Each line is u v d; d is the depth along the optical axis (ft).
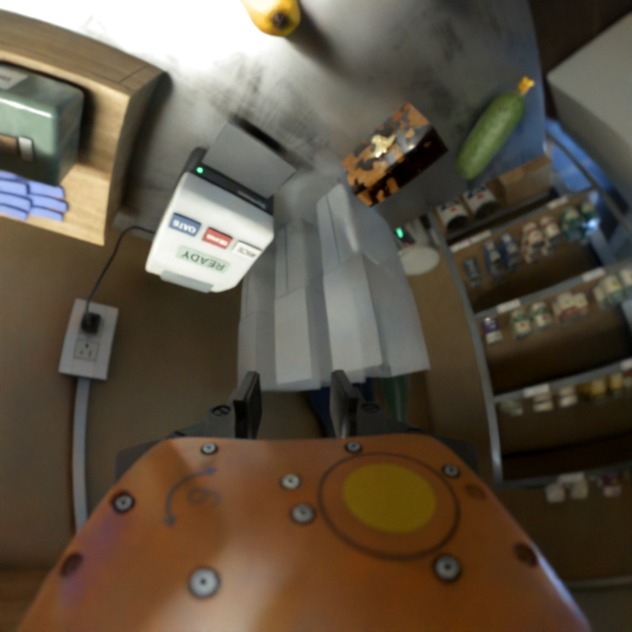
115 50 0.327
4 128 0.187
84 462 0.750
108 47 0.308
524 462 2.391
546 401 1.965
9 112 0.168
